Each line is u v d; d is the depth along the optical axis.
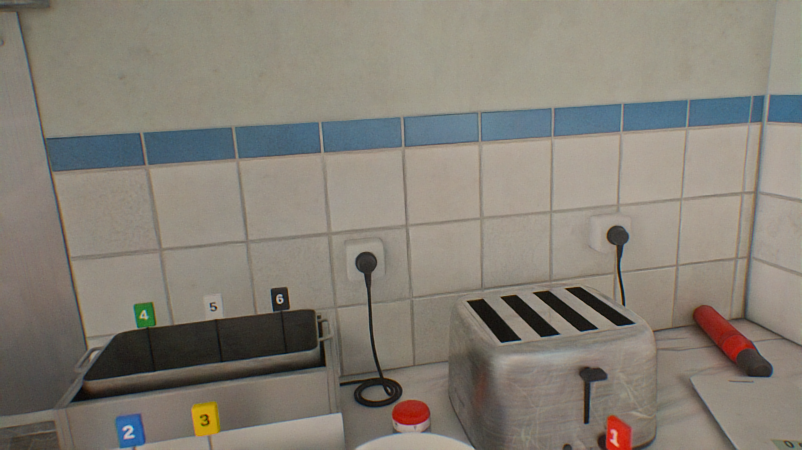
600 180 1.076
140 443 0.619
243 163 0.932
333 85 0.942
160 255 0.940
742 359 0.984
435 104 0.985
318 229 0.983
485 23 0.971
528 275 1.090
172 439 0.719
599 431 0.768
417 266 1.038
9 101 0.844
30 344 0.930
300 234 0.979
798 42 1.039
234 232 0.954
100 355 0.783
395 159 0.983
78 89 0.864
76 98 0.867
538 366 0.733
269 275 0.984
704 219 1.145
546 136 1.033
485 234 1.052
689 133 1.092
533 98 1.020
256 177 0.941
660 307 1.172
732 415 0.848
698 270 1.171
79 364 0.758
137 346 0.868
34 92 0.850
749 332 1.157
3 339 0.920
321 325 0.940
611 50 1.030
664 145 1.087
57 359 0.945
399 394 0.977
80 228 0.902
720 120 1.100
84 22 0.846
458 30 0.964
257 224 0.959
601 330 0.785
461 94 0.991
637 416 0.780
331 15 0.916
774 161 1.106
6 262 0.894
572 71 1.023
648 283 1.152
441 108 0.989
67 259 0.912
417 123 0.977
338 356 1.047
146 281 0.943
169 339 0.876
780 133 1.086
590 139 1.052
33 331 0.927
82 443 0.696
